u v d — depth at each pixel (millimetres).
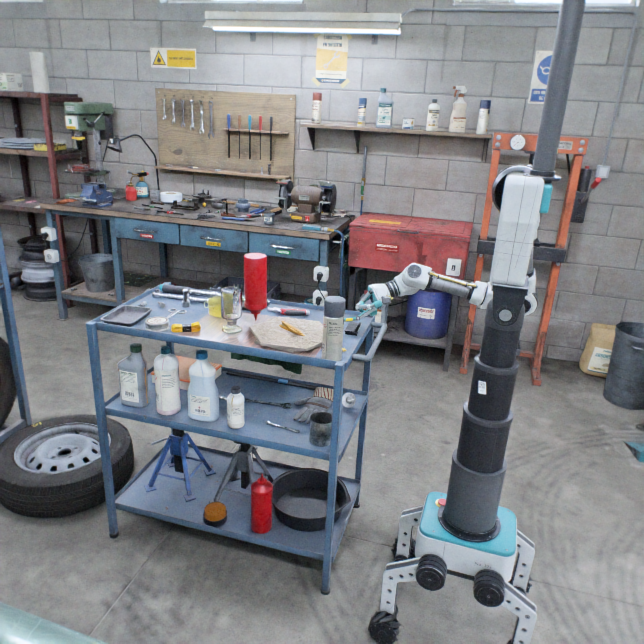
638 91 3363
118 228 3867
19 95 4037
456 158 3766
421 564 1731
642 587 2119
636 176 3514
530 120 3570
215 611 1934
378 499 2520
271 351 1775
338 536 2111
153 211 3847
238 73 3972
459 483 1716
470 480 1686
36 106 4496
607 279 3762
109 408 2044
